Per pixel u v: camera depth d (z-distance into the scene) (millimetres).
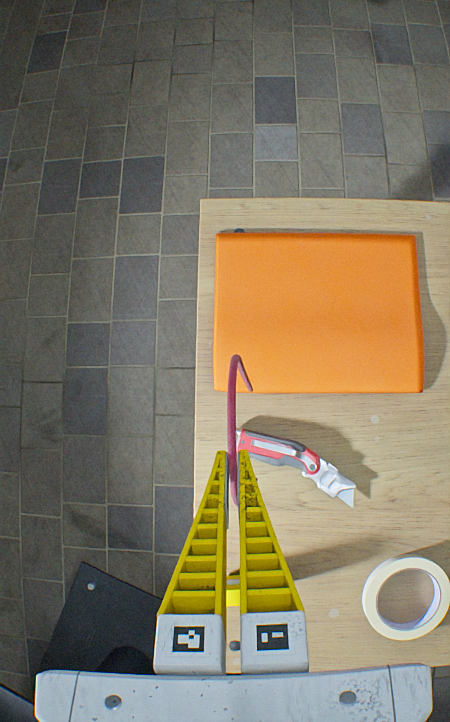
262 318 714
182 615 207
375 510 683
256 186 1592
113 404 1535
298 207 741
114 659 1322
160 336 1552
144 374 1540
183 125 1635
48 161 1653
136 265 1583
